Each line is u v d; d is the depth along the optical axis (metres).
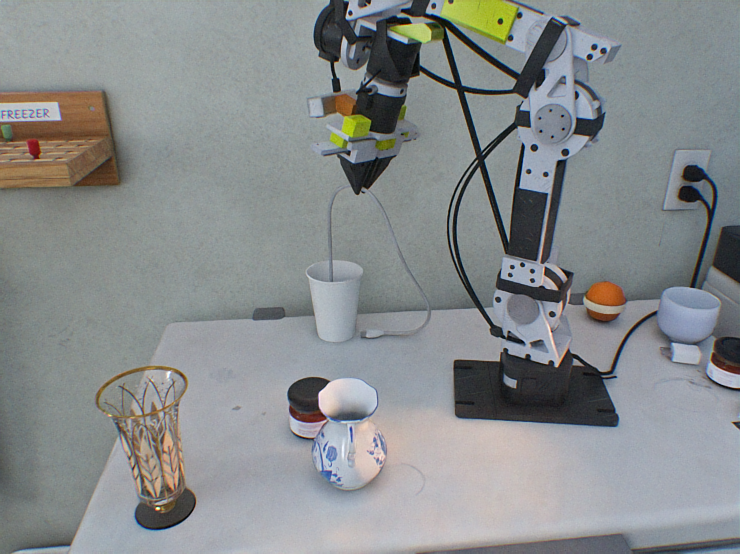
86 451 1.209
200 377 0.854
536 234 0.694
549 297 0.714
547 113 0.632
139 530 0.601
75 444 1.199
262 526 0.608
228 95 0.952
